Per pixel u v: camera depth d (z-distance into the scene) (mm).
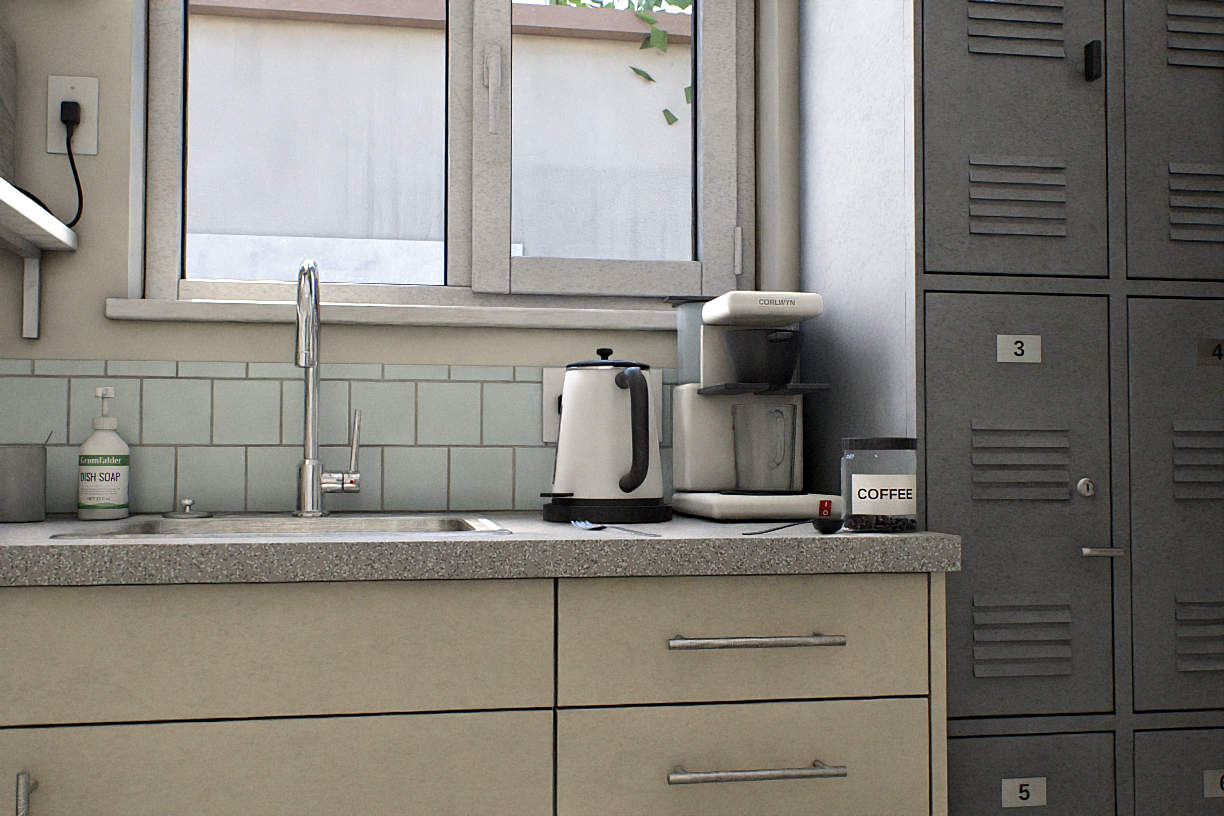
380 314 1928
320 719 1346
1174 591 1656
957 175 1623
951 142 1623
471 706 1374
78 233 1874
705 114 2158
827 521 1471
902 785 1458
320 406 1924
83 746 1303
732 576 1431
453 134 2103
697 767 1416
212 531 1773
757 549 1396
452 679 1372
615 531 1512
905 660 1464
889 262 1689
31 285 1845
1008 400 1624
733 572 1390
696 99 2194
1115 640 1639
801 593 1445
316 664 1347
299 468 1833
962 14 1632
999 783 1603
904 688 1462
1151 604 1649
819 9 1970
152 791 1313
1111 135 1664
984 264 1625
